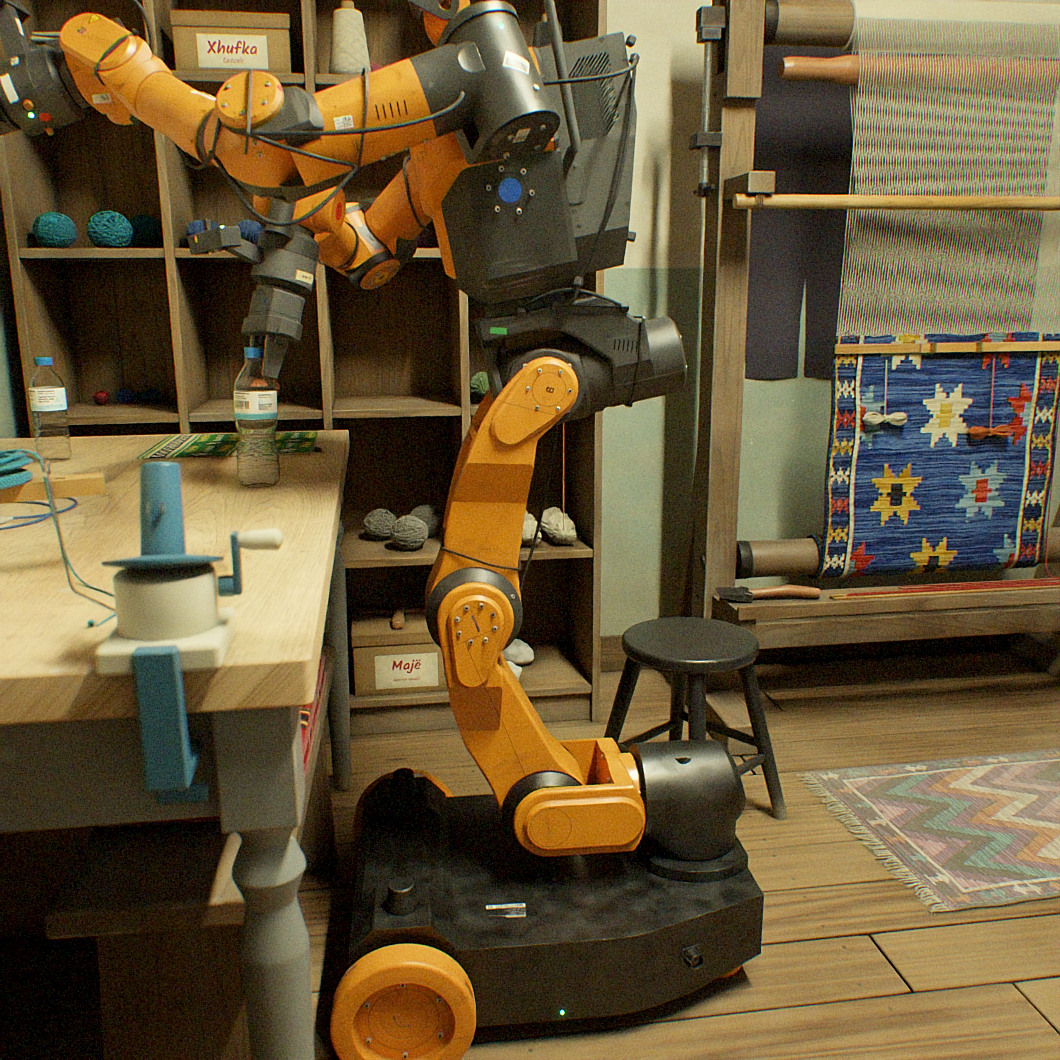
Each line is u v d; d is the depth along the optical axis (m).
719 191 2.297
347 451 1.962
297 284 1.442
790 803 2.168
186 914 1.114
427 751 2.429
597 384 1.428
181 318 2.233
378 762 2.373
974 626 2.727
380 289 2.587
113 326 2.511
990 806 2.140
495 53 1.121
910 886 1.858
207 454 1.777
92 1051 1.468
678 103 2.601
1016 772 2.291
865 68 2.215
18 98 1.206
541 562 2.821
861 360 2.400
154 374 2.552
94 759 0.812
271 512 1.309
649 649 1.957
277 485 1.497
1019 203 2.255
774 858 1.957
